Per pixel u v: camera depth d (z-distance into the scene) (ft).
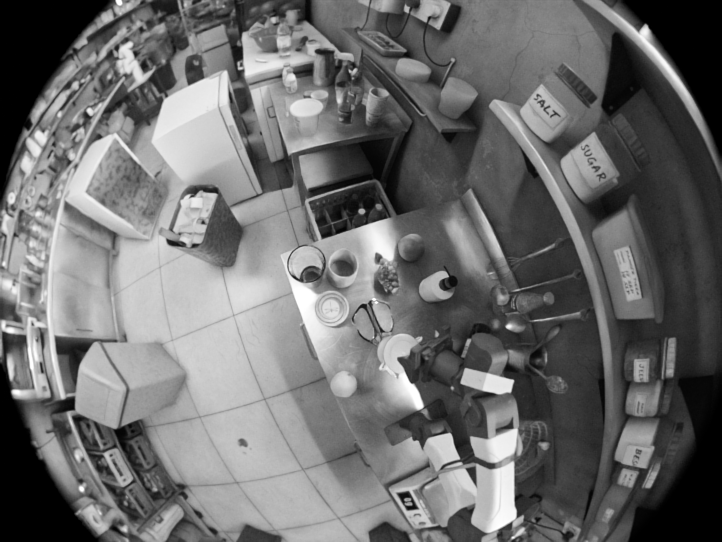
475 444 0.839
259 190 4.861
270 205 5.019
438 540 1.193
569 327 1.564
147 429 3.059
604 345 0.723
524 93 1.143
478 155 2.013
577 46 0.435
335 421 4.181
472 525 0.590
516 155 1.575
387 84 2.792
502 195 1.951
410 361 1.431
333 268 2.014
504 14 0.709
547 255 1.664
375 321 2.015
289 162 4.897
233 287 4.460
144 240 4.198
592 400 1.264
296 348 4.419
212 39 3.622
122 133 3.656
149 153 4.728
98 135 2.963
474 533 0.518
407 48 1.963
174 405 3.506
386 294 2.104
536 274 1.861
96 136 2.924
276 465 3.674
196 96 2.333
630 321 0.781
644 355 0.509
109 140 1.853
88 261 2.568
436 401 1.913
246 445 3.671
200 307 4.213
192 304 4.186
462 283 2.263
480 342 1.040
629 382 0.683
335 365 1.885
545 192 1.455
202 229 3.167
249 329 4.331
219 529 2.577
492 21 0.859
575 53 0.497
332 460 3.935
